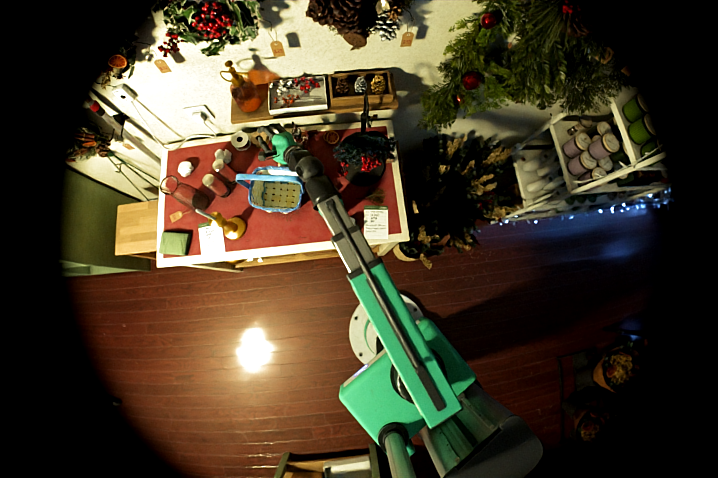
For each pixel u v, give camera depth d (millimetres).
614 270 1830
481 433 575
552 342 1712
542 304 1758
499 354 1684
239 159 1071
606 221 1900
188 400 1536
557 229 1865
